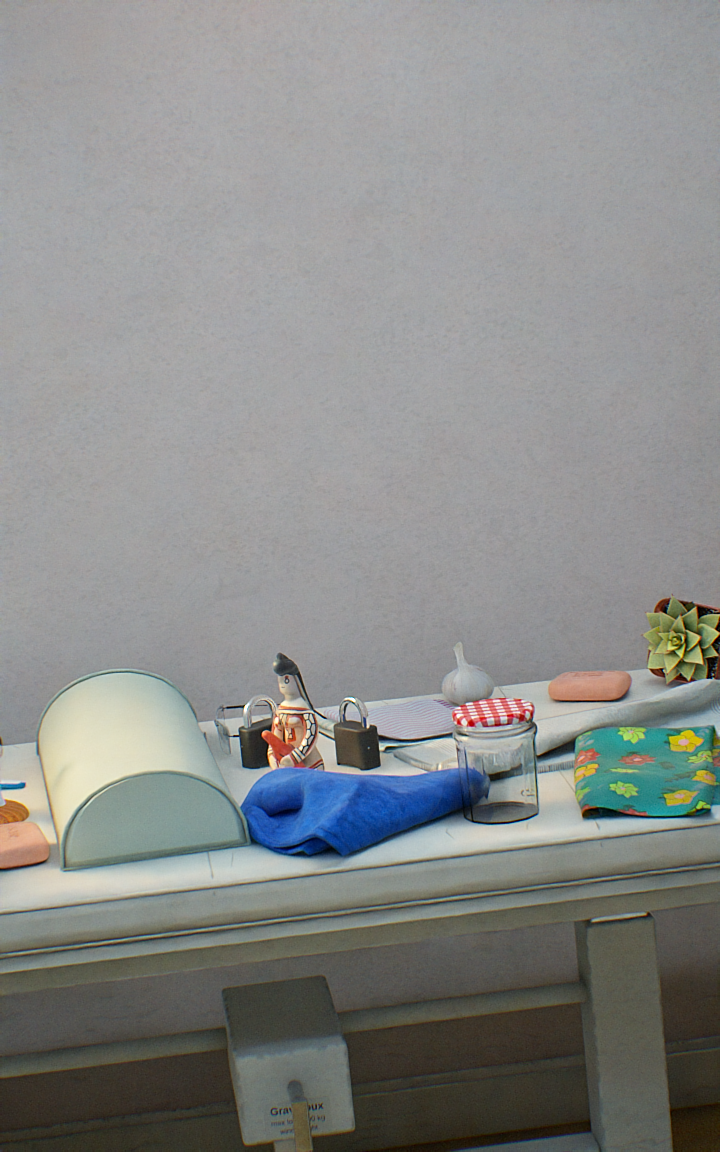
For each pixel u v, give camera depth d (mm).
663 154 3447
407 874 2738
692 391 3505
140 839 2782
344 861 2738
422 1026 3615
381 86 3391
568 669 3552
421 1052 3621
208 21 3352
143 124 3365
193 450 3444
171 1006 3570
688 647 3264
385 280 3434
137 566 3462
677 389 3503
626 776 2845
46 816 2988
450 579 3512
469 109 3409
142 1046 3073
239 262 3409
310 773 2823
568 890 2770
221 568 3475
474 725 2777
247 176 3391
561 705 3253
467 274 3445
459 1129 3632
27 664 3468
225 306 3417
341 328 3438
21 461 3421
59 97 3348
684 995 3650
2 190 3359
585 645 3549
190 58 3358
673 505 3529
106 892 2714
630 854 2762
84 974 2780
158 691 3193
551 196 3440
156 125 3367
